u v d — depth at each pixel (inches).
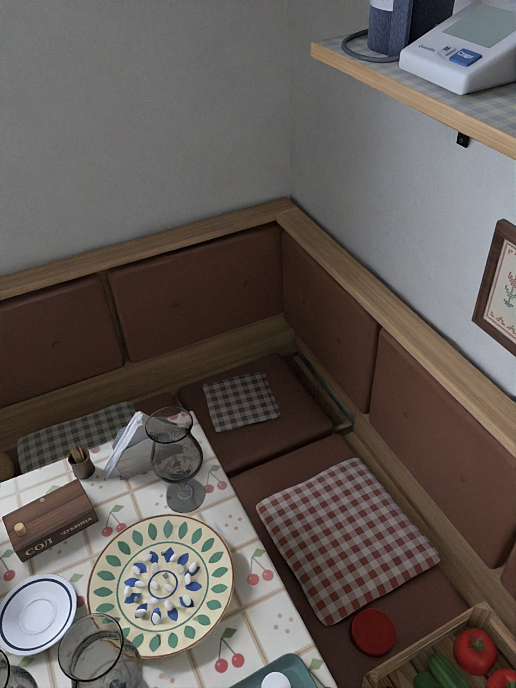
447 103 23.95
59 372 56.00
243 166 54.69
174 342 60.05
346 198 48.92
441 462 42.69
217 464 40.79
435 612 44.00
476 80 23.89
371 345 47.12
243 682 29.96
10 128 44.09
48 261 51.94
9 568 35.79
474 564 46.05
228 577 33.77
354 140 44.99
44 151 46.16
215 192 55.07
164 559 35.35
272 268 59.76
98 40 43.09
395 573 45.21
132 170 50.24
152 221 54.03
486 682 39.12
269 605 33.30
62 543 36.87
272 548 48.53
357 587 44.47
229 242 55.53
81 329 54.12
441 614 43.87
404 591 45.30
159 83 46.84
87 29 42.35
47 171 47.19
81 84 44.39
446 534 48.66
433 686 38.45
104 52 43.75
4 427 59.03
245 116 51.75
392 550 46.46
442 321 42.14
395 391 45.60
